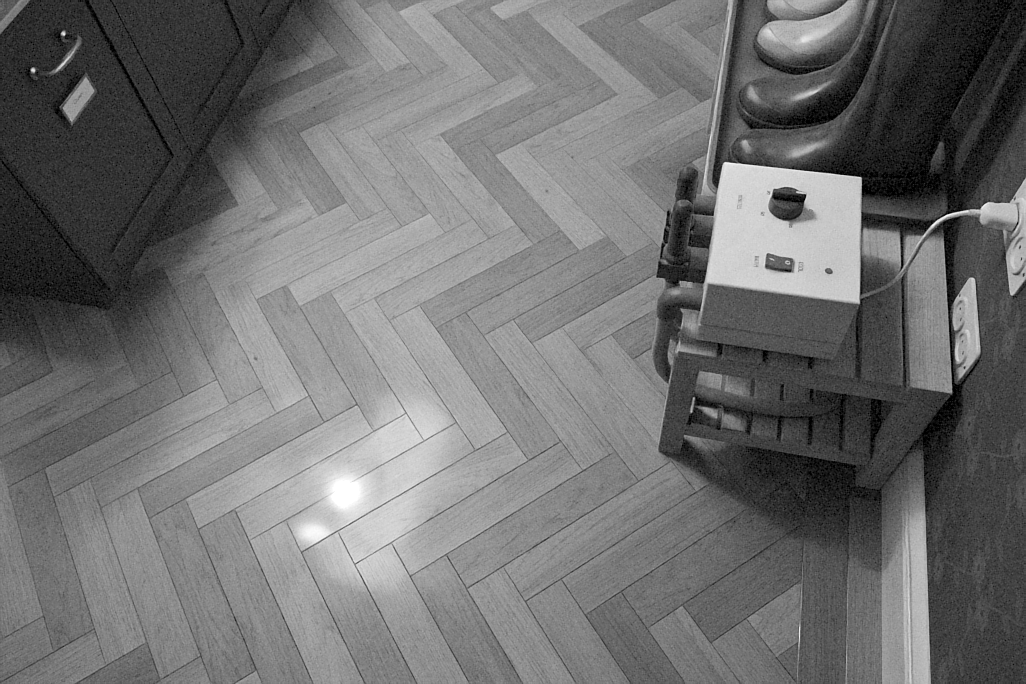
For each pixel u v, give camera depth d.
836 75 1.326
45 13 1.401
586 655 1.292
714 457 1.458
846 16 1.395
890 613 1.250
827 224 1.109
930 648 1.113
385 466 1.500
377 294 1.719
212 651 1.343
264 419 1.575
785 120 1.380
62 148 1.497
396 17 2.236
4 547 1.473
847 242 1.089
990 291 1.103
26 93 1.399
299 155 1.969
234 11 1.945
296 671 1.315
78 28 1.490
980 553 1.001
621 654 1.289
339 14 2.265
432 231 1.803
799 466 1.436
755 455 1.453
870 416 1.348
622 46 2.093
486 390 1.571
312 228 1.836
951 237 1.300
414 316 1.680
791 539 1.366
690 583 1.340
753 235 1.109
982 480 1.030
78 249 1.570
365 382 1.603
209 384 1.630
